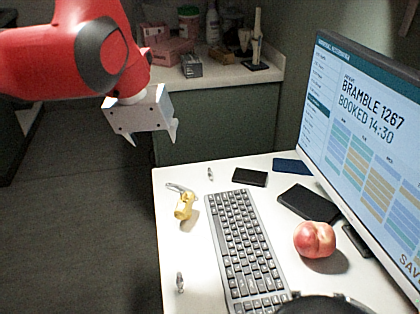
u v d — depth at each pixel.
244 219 0.820
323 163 0.781
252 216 0.827
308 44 1.134
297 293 0.362
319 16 1.044
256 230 0.788
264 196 0.926
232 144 1.521
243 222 0.820
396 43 0.745
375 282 0.700
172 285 0.695
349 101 0.648
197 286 0.692
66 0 0.418
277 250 0.769
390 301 0.665
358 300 0.666
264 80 1.355
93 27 0.411
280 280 0.674
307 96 0.817
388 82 0.538
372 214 0.623
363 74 0.597
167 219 0.855
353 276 0.711
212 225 0.818
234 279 0.682
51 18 2.650
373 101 0.579
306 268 0.728
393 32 0.750
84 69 0.402
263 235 0.774
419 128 0.489
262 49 1.539
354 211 0.680
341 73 0.663
